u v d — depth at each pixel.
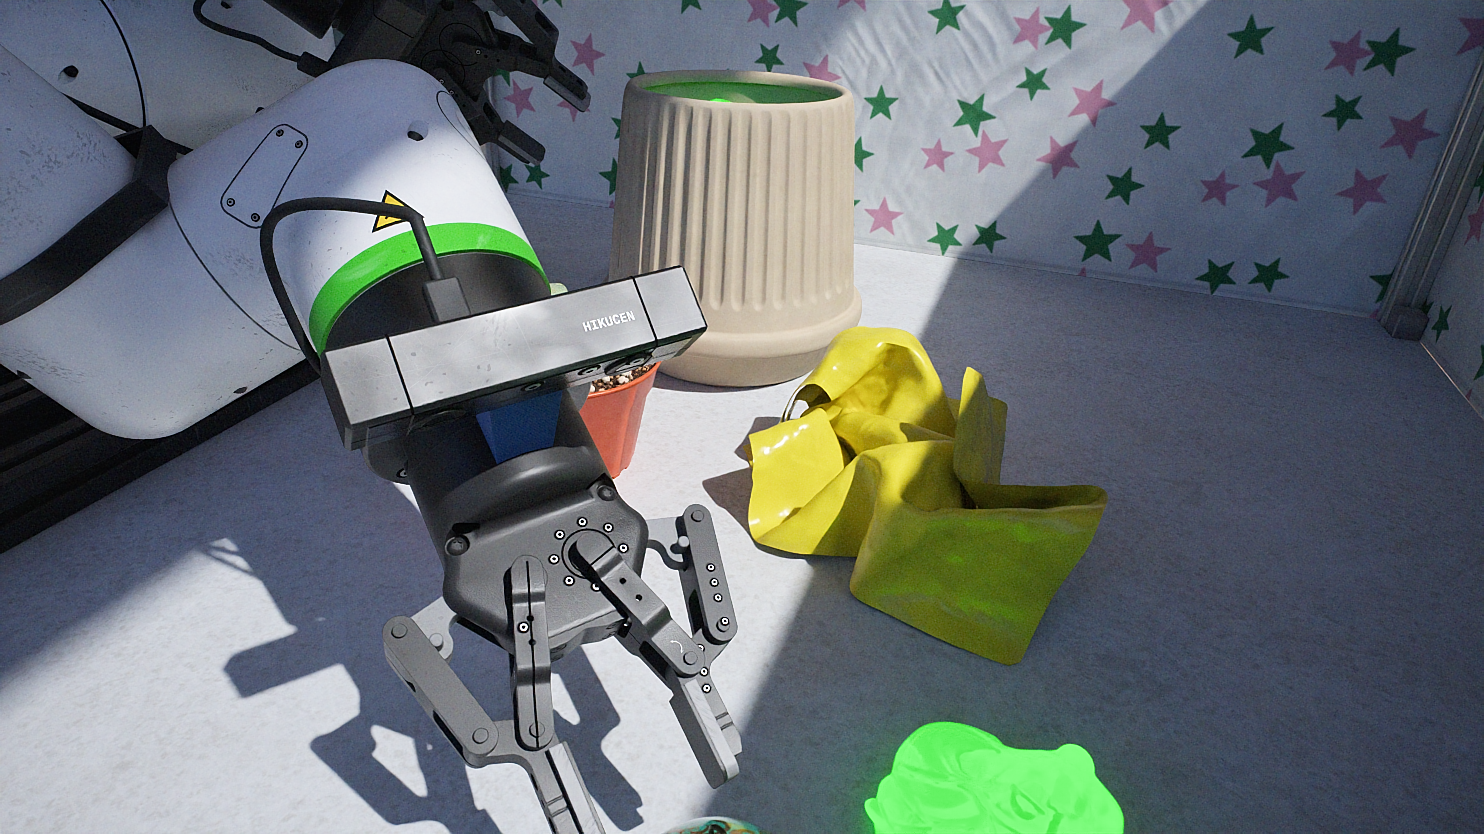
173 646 0.485
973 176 1.092
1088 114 1.023
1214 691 0.492
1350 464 0.721
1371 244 0.989
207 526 0.579
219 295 0.399
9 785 0.405
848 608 0.538
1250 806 0.427
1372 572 0.595
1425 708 0.488
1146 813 0.421
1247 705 0.484
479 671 0.480
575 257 1.073
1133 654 0.515
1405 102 0.925
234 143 0.400
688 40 1.131
